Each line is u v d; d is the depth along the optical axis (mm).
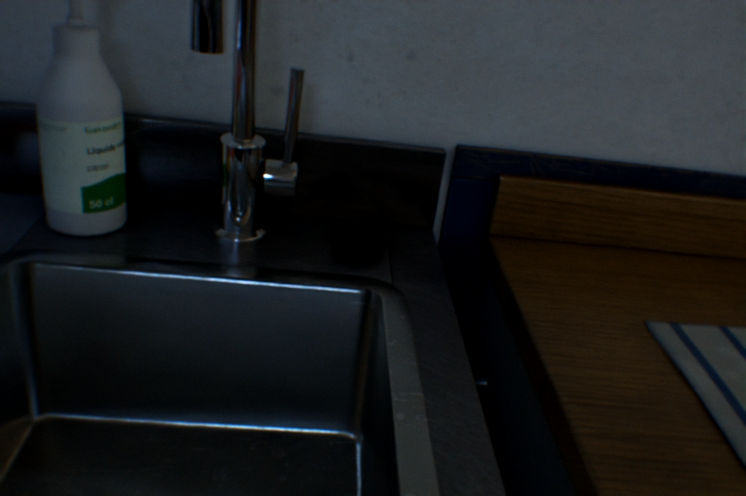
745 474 460
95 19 653
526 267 701
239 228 654
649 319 637
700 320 649
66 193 612
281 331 631
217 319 621
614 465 452
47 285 595
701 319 651
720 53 703
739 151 753
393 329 561
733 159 757
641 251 778
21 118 673
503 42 685
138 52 669
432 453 439
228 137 628
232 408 668
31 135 682
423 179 727
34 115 673
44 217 661
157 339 627
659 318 642
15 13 645
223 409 668
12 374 596
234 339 632
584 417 494
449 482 419
